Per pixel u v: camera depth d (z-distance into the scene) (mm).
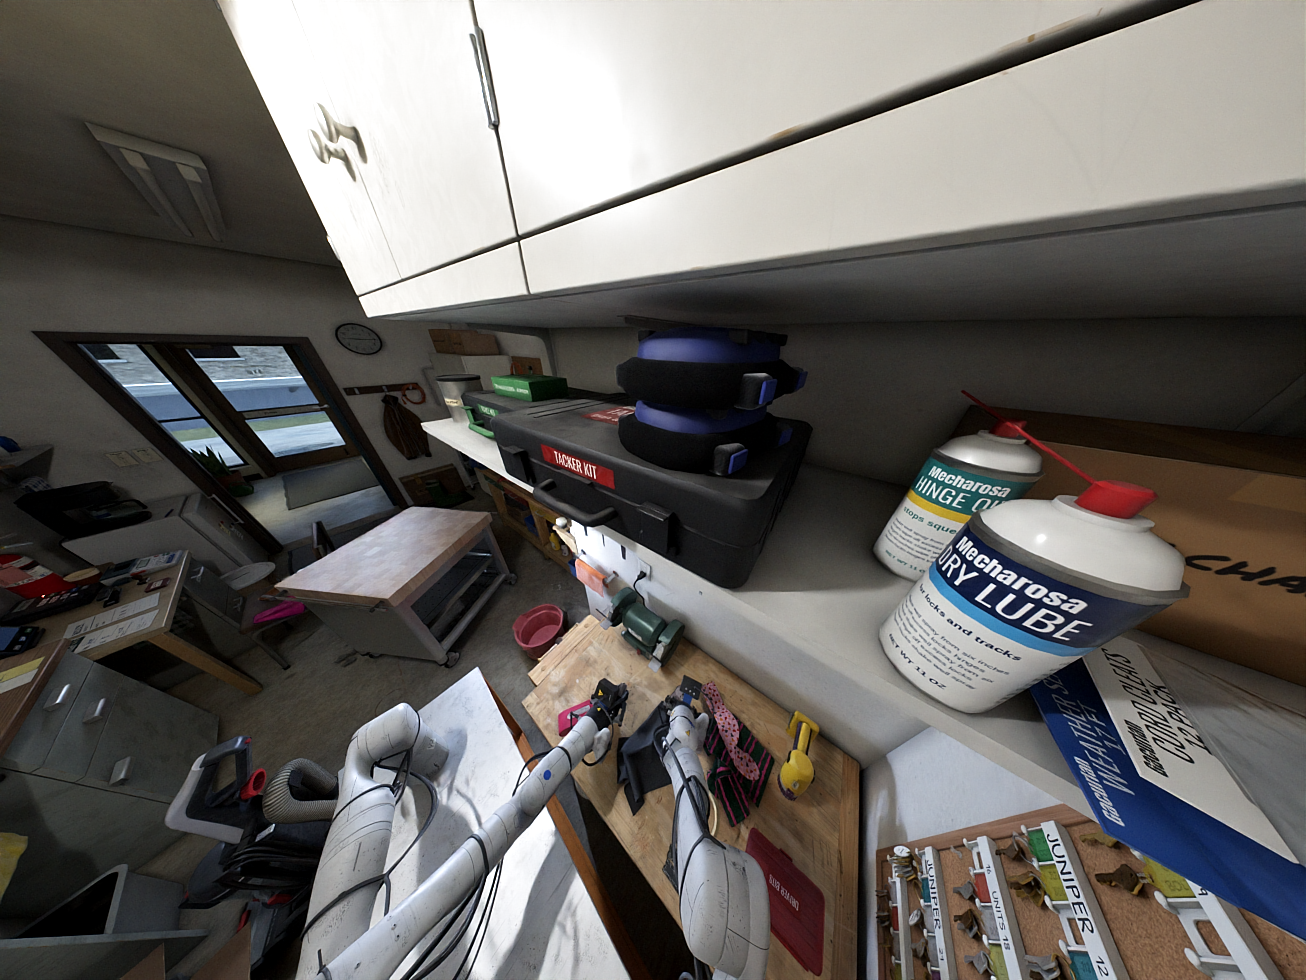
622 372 259
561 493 374
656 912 977
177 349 3115
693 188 136
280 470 3984
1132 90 70
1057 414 320
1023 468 201
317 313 2297
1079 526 123
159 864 1041
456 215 261
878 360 423
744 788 755
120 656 1400
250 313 2052
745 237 131
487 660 1729
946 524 237
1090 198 79
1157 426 277
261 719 1439
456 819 688
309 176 458
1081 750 150
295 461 4071
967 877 425
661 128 134
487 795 725
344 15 240
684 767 528
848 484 468
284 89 377
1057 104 76
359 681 1607
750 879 345
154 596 1363
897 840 598
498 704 1130
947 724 177
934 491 239
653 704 941
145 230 1580
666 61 122
